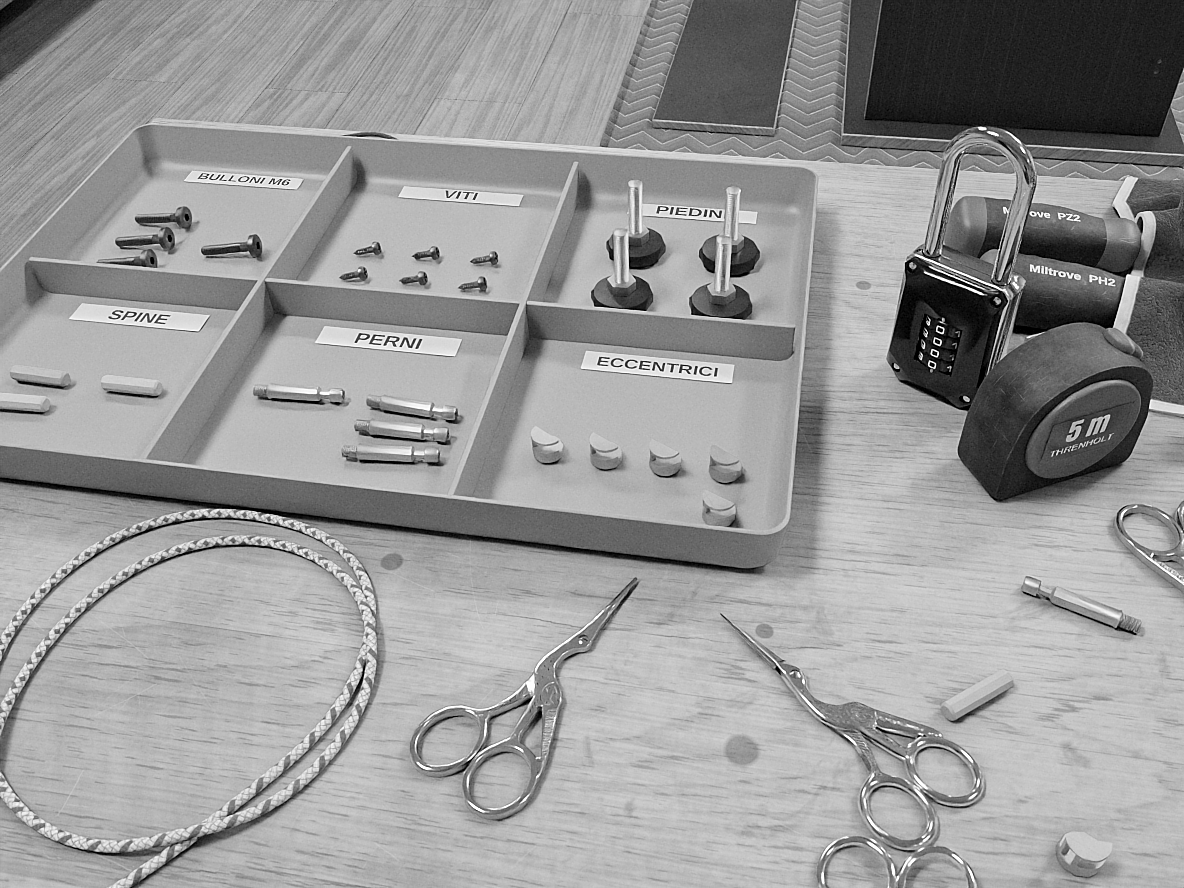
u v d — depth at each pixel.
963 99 2.105
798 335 0.545
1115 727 0.409
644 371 0.555
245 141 0.693
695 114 2.221
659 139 2.194
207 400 0.539
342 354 0.573
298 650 0.446
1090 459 0.484
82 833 0.394
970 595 0.454
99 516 0.502
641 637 0.445
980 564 0.465
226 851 0.387
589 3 2.669
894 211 0.654
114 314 0.603
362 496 0.473
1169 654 0.431
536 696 0.422
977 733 0.409
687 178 0.653
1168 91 2.025
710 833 0.386
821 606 0.453
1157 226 0.596
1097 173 2.052
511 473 0.508
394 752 0.412
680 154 0.708
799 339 0.535
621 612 0.454
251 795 0.399
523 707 0.424
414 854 0.384
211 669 0.441
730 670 0.433
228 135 0.693
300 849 0.387
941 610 0.449
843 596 0.456
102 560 0.483
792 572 0.466
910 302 0.513
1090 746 0.404
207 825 0.386
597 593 0.461
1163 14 1.935
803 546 0.476
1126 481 0.496
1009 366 0.467
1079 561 0.465
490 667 0.437
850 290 0.602
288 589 0.469
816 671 0.431
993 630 0.442
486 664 0.438
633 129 2.225
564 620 0.452
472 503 0.462
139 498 0.509
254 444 0.528
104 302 0.612
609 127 2.234
